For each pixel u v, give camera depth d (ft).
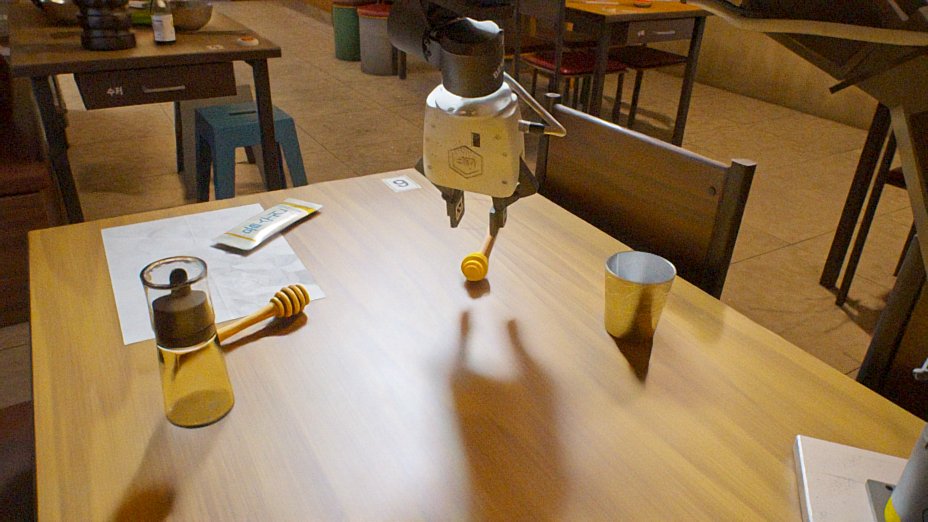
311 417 1.926
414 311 2.441
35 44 6.372
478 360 2.192
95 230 2.938
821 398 2.077
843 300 7.153
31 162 6.091
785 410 2.021
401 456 1.803
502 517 1.634
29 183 5.949
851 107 13.317
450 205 2.464
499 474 1.757
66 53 6.068
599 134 3.191
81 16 6.055
